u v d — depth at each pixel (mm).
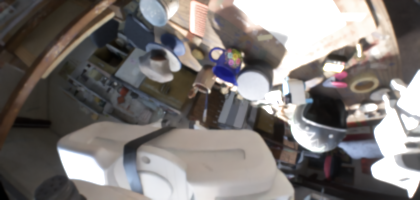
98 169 54
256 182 60
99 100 1814
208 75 594
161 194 65
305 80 434
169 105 1897
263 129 1972
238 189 60
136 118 2128
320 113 501
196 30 442
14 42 158
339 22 197
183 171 65
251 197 58
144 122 2163
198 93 2308
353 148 1546
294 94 419
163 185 64
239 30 376
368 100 324
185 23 432
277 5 247
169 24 464
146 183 63
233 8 306
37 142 913
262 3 259
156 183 63
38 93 1269
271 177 62
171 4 322
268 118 2093
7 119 112
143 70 496
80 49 1994
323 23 223
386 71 201
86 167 54
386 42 155
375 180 1390
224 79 475
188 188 68
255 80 406
